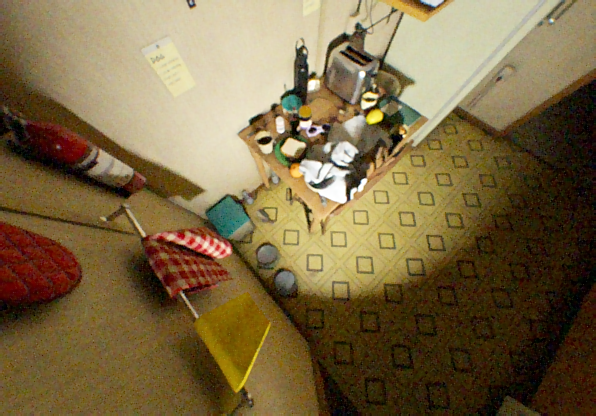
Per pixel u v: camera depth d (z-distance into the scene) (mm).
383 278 1443
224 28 633
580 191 1658
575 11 1167
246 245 1550
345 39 1066
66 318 256
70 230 365
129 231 510
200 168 1023
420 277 1441
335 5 872
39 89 458
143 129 684
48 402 192
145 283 426
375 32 1236
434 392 1205
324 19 879
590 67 1253
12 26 378
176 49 583
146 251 432
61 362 221
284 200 1681
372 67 905
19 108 458
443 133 1901
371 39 1261
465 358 1262
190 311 391
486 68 1096
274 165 943
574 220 1570
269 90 965
